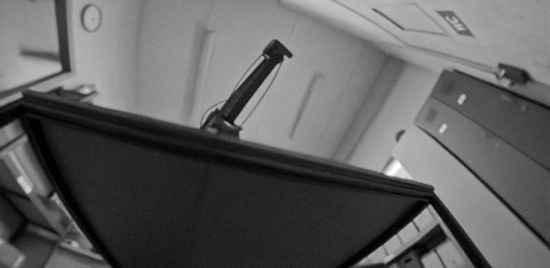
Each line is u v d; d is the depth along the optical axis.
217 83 2.817
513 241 0.577
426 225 1.260
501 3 0.290
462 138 1.048
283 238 0.666
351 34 2.352
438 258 1.062
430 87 1.822
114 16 1.557
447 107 1.204
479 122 0.923
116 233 0.629
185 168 0.437
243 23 2.324
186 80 2.734
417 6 0.635
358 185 0.465
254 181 0.476
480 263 0.329
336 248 0.776
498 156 0.768
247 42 2.490
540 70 0.382
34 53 1.934
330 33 2.457
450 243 1.013
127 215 0.549
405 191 0.510
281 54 0.599
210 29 2.329
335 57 2.678
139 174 0.440
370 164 2.705
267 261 0.797
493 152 0.804
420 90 1.973
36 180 1.041
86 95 1.179
